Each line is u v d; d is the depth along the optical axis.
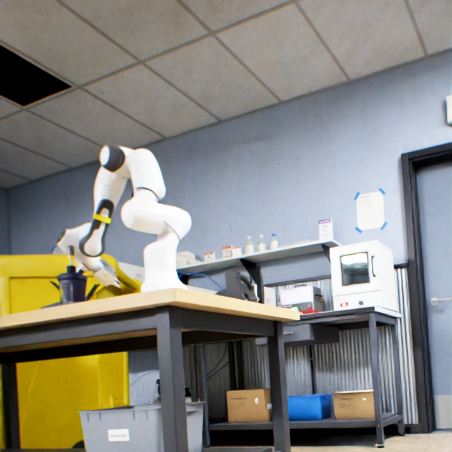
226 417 4.364
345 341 3.924
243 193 4.316
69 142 4.589
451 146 3.579
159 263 1.779
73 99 3.915
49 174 5.235
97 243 2.072
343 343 3.926
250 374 4.271
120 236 4.876
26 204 5.412
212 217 4.445
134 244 4.806
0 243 5.416
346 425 3.261
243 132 4.315
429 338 3.787
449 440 3.259
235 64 3.617
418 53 3.634
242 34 3.306
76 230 2.118
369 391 3.369
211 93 3.962
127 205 1.736
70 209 5.147
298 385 4.089
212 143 4.444
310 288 3.601
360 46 3.512
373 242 3.354
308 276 4.070
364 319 3.645
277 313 1.877
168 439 1.414
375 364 3.152
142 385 4.747
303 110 4.086
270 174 4.210
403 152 3.755
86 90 3.807
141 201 1.757
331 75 3.831
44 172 5.179
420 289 3.694
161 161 4.673
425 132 3.689
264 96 4.055
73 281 1.862
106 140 4.599
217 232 4.424
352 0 3.071
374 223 3.845
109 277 2.261
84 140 4.570
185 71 3.658
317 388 4.015
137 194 1.790
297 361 4.088
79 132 4.423
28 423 2.883
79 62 3.477
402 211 3.759
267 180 4.221
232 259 4.086
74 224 5.125
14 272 2.871
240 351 4.169
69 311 1.514
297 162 4.108
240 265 4.329
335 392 3.503
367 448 3.160
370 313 3.165
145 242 4.751
